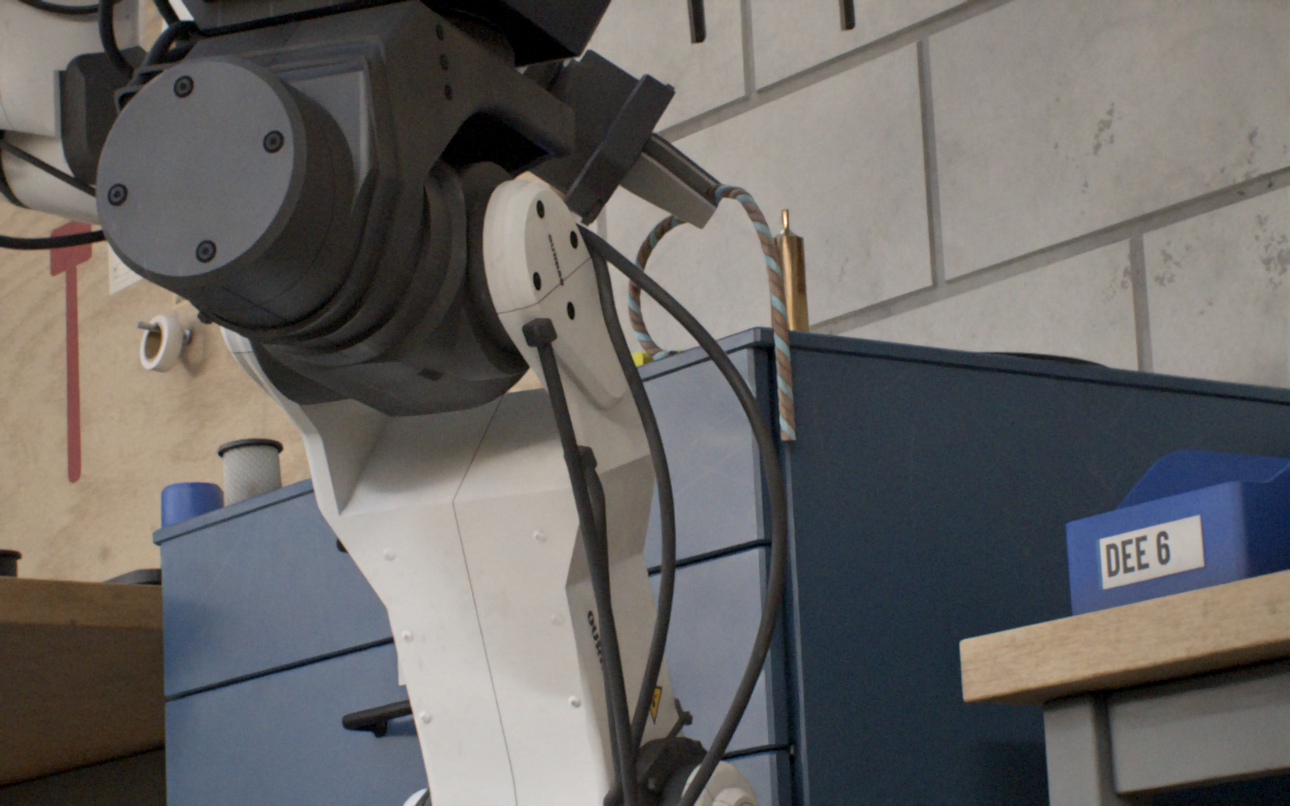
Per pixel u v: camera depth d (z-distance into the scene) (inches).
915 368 92.91
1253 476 90.87
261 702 108.14
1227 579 82.38
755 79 123.84
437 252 70.96
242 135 67.06
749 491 89.93
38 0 81.57
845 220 119.35
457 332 72.10
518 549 75.15
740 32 124.77
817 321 120.10
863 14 119.41
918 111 116.81
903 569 91.40
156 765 147.75
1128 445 96.78
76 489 159.77
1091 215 109.88
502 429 77.04
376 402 74.48
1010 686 85.09
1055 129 111.48
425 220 70.83
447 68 71.72
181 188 67.33
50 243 85.61
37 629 115.43
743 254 123.63
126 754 149.64
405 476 76.84
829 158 120.29
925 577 91.77
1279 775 97.72
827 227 120.08
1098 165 109.80
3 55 82.41
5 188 85.51
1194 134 106.59
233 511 110.23
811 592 89.54
